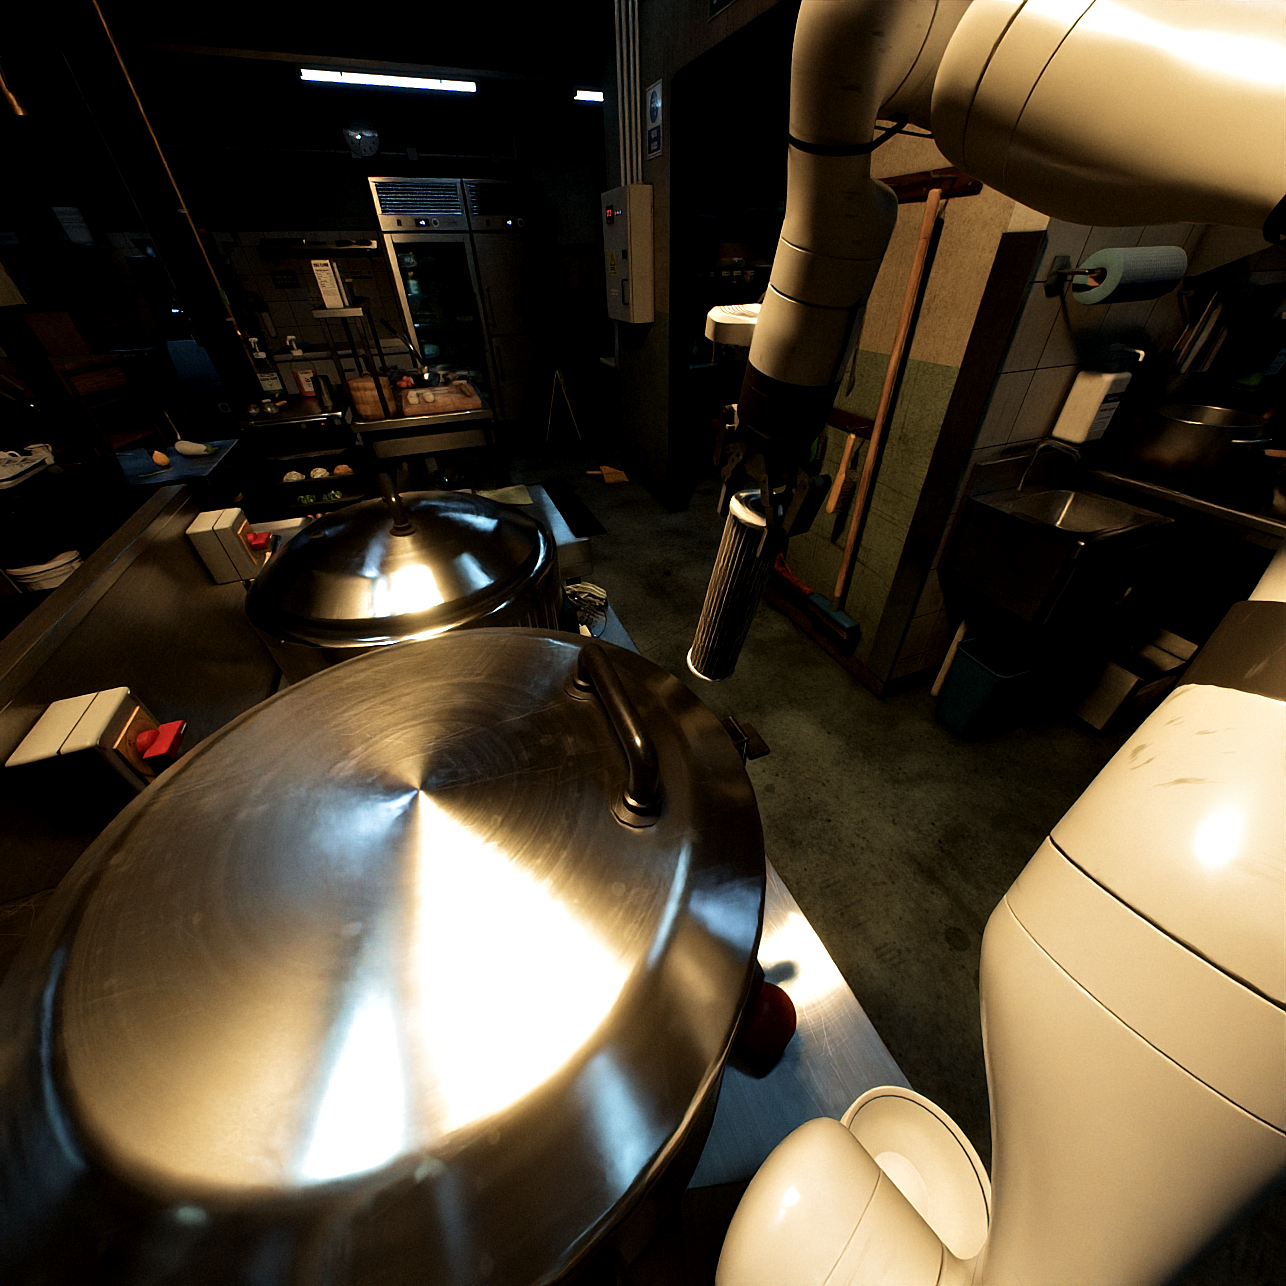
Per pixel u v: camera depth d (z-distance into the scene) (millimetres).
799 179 300
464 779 333
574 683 402
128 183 2283
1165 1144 147
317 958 251
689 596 2743
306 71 3355
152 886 283
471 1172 196
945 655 2087
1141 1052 150
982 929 1374
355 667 434
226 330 2667
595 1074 219
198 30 3750
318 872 285
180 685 723
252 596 706
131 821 319
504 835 301
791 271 328
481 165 4675
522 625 730
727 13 1951
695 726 386
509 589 709
